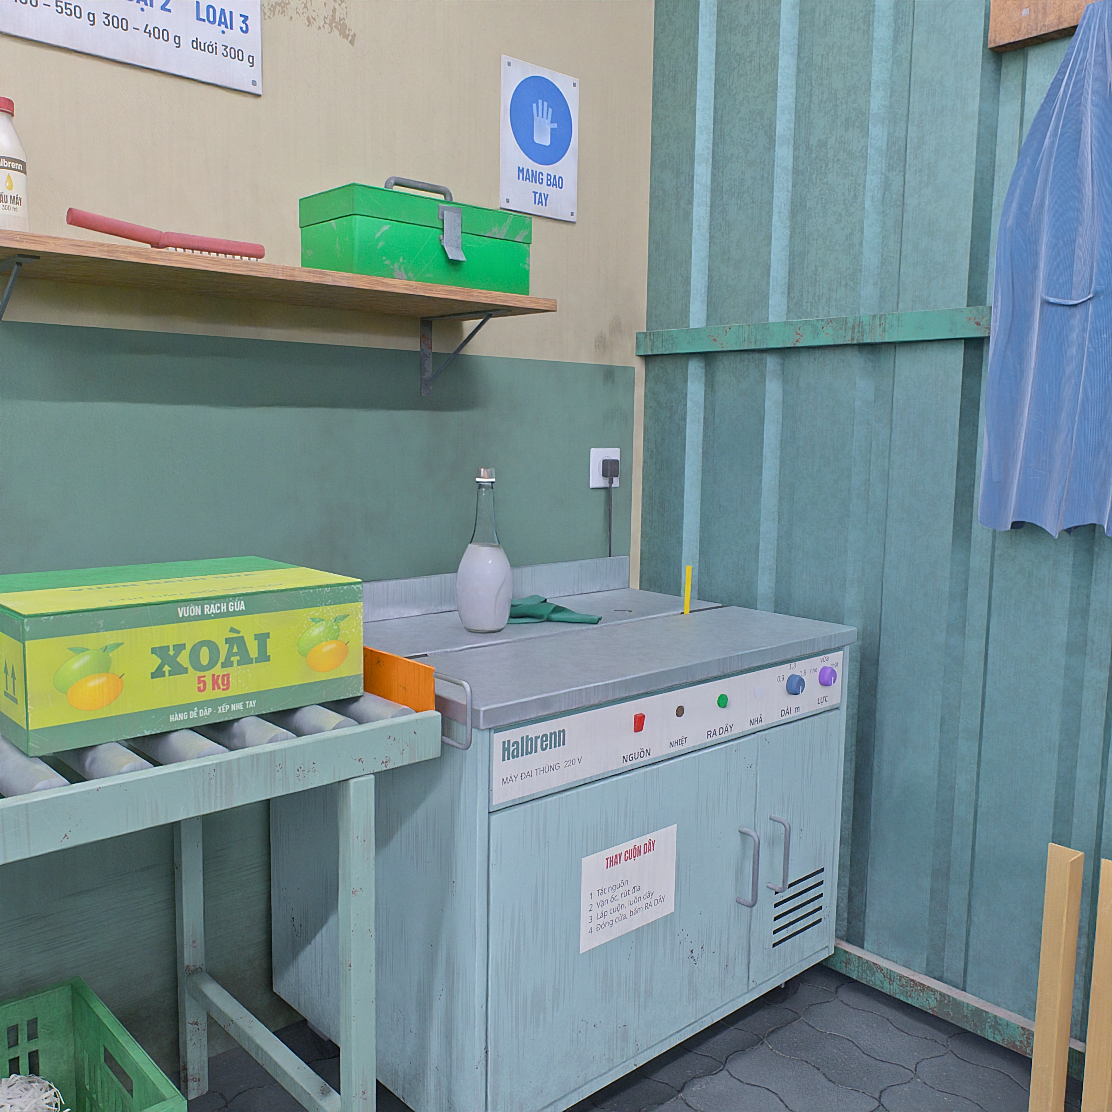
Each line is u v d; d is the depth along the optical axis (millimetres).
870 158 1884
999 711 1772
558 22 2053
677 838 1595
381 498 1883
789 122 2023
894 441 1881
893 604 1905
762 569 2124
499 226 1678
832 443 1976
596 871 1478
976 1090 1708
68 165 1479
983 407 1787
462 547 2018
